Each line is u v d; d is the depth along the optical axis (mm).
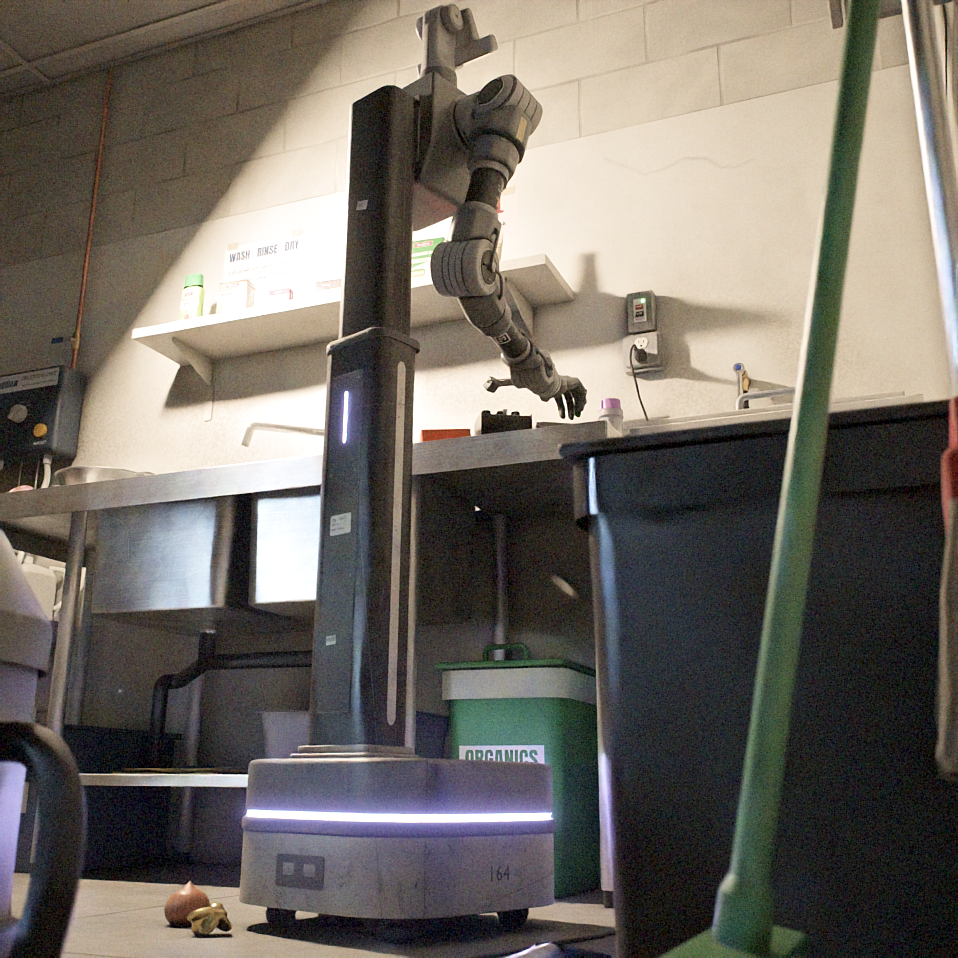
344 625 1635
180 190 3671
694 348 2782
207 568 2503
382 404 1718
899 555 943
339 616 1647
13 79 4076
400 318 1801
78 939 1456
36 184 3972
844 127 766
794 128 2840
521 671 2193
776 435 1003
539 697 2176
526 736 2168
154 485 2556
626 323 2877
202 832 2960
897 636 928
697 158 2928
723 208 2858
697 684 985
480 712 2218
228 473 2480
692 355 2779
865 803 907
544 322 2976
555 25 3241
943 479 768
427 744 2439
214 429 3327
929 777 893
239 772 2524
